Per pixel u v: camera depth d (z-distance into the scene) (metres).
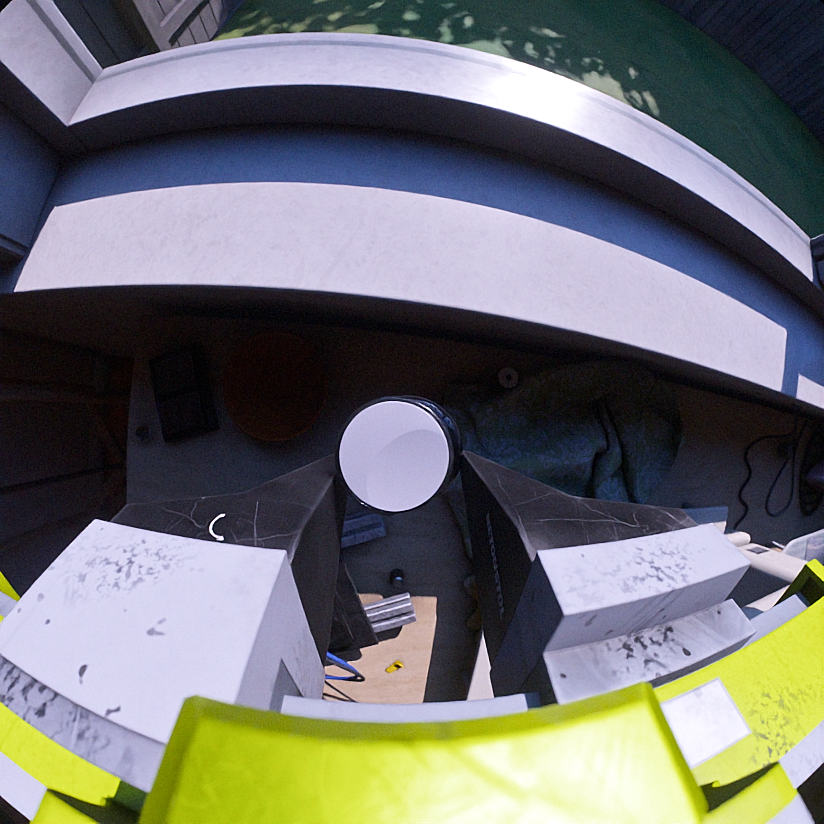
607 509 0.056
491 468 0.085
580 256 0.219
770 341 0.251
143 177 0.179
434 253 0.206
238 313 0.417
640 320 0.225
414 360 0.405
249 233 0.192
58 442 0.771
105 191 0.174
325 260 0.198
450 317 0.224
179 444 0.370
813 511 0.524
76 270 0.173
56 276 0.170
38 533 0.565
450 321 0.384
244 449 0.381
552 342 0.413
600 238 0.221
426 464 0.071
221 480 0.377
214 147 0.187
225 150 0.188
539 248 0.215
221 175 0.188
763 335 0.249
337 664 0.258
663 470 0.432
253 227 0.192
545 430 0.392
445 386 0.410
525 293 0.213
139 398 0.362
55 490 0.750
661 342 0.227
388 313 0.378
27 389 0.305
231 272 0.190
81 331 0.569
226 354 0.378
